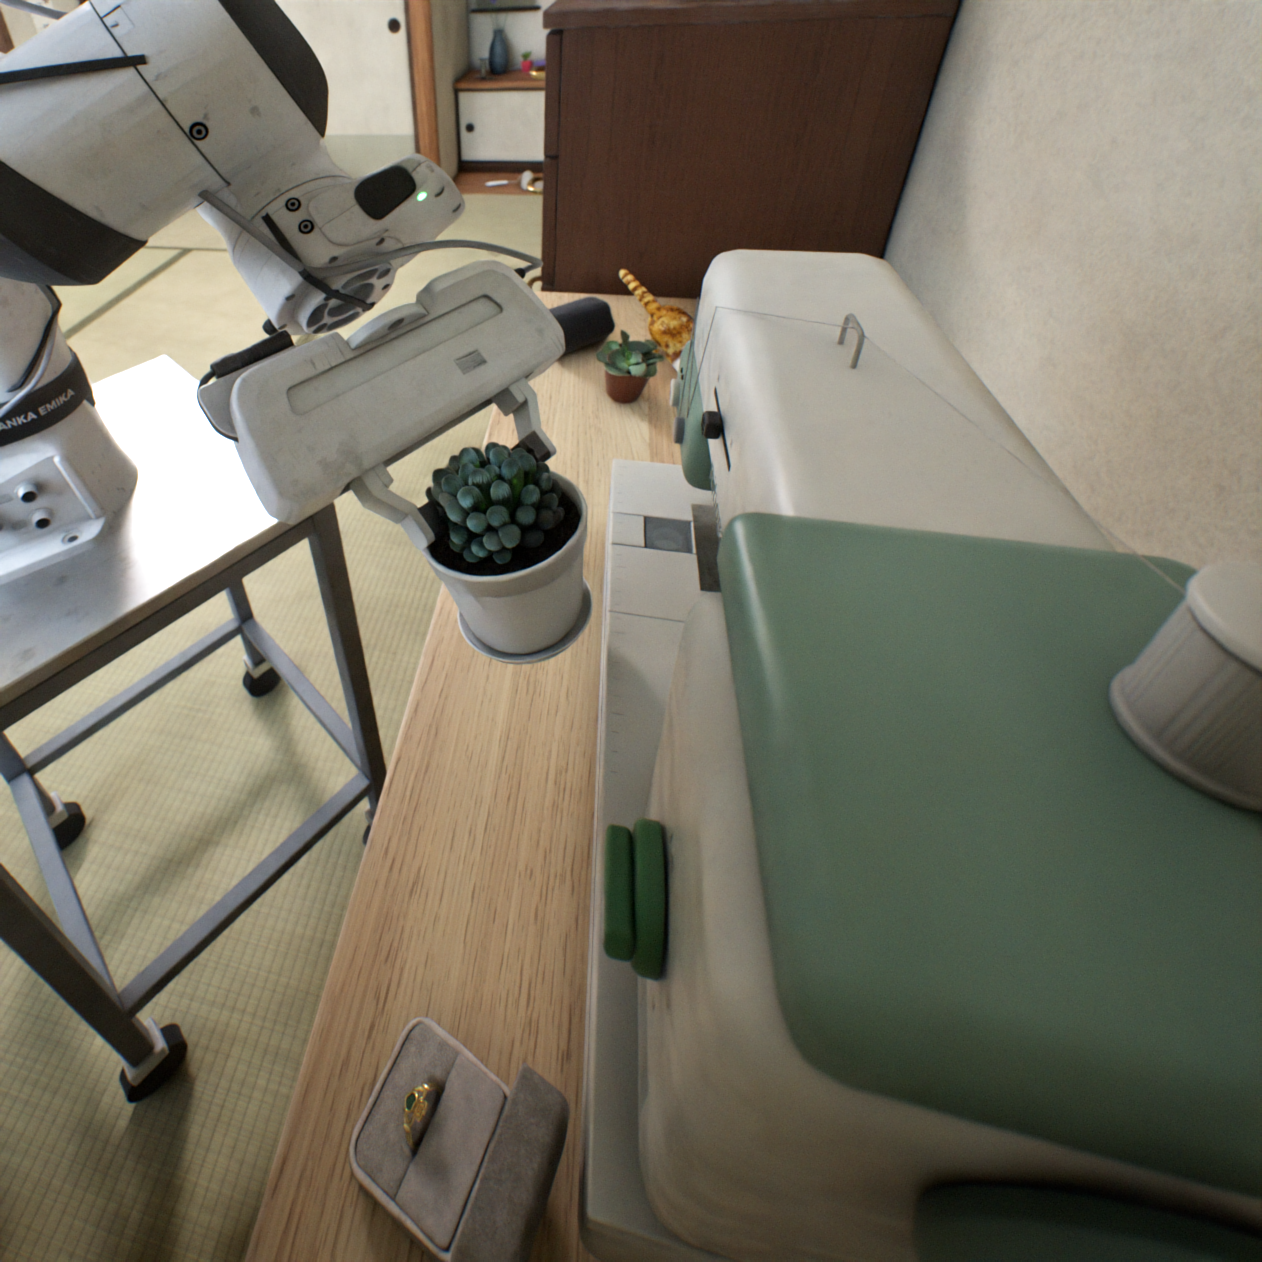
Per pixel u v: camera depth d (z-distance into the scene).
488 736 0.431
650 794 0.255
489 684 0.461
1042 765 0.140
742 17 0.780
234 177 0.340
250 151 0.321
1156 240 0.449
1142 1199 0.110
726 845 0.150
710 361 0.349
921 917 0.120
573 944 0.339
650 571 0.430
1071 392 0.519
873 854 0.129
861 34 0.767
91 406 0.613
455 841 0.381
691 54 0.814
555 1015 0.317
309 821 0.847
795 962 0.120
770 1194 0.153
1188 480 0.411
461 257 2.884
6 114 0.275
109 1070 0.810
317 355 0.346
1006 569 0.183
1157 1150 0.102
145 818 1.048
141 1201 0.723
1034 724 0.148
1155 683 0.139
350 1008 0.323
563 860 0.370
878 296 0.327
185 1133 0.763
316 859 0.988
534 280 1.253
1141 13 0.477
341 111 3.592
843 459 0.228
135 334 2.435
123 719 1.188
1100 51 0.515
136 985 0.719
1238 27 0.401
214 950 0.903
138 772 1.108
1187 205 0.427
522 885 0.361
